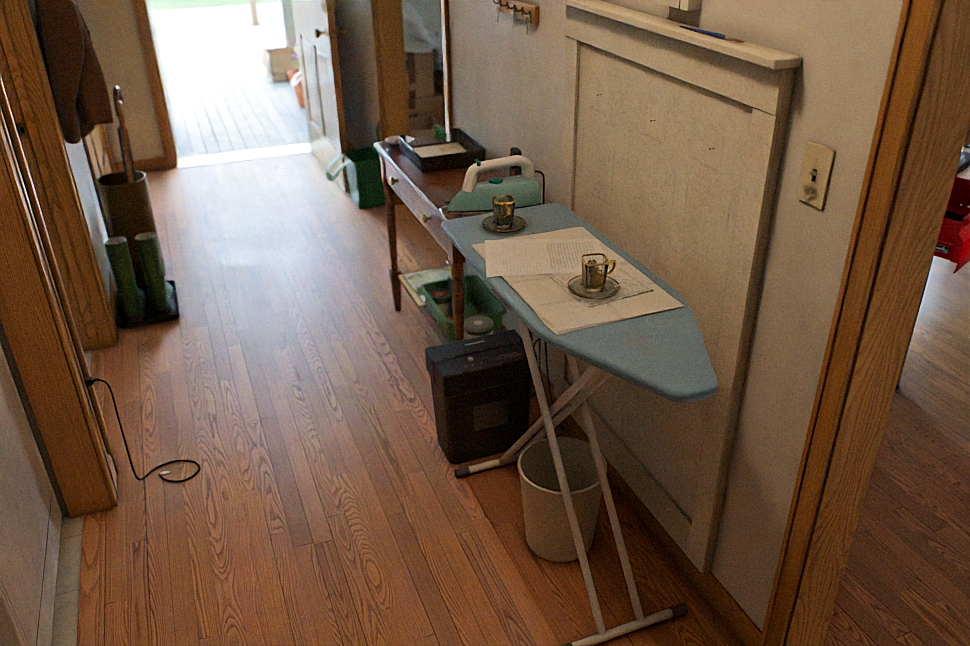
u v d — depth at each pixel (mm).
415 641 2092
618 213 2221
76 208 3100
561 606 2185
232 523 2473
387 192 3336
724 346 1857
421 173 2941
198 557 2353
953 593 2207
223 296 3771
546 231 2196
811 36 1472
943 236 2345
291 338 3431
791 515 1768
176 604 2205
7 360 2226
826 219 1525
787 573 1830
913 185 1365
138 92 5083
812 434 1657
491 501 2546
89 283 3240
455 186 2819
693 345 1675
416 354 3309
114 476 2622
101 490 2492
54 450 2376
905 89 1291
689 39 1704
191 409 2993
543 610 2174
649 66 1918
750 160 1648
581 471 2390
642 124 2021
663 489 2281
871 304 1465
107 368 3243
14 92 2844
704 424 2022
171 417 2951
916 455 2717
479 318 2932
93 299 3275
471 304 3020
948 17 1228
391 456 2744
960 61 1277
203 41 9200
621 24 1996
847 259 1471
